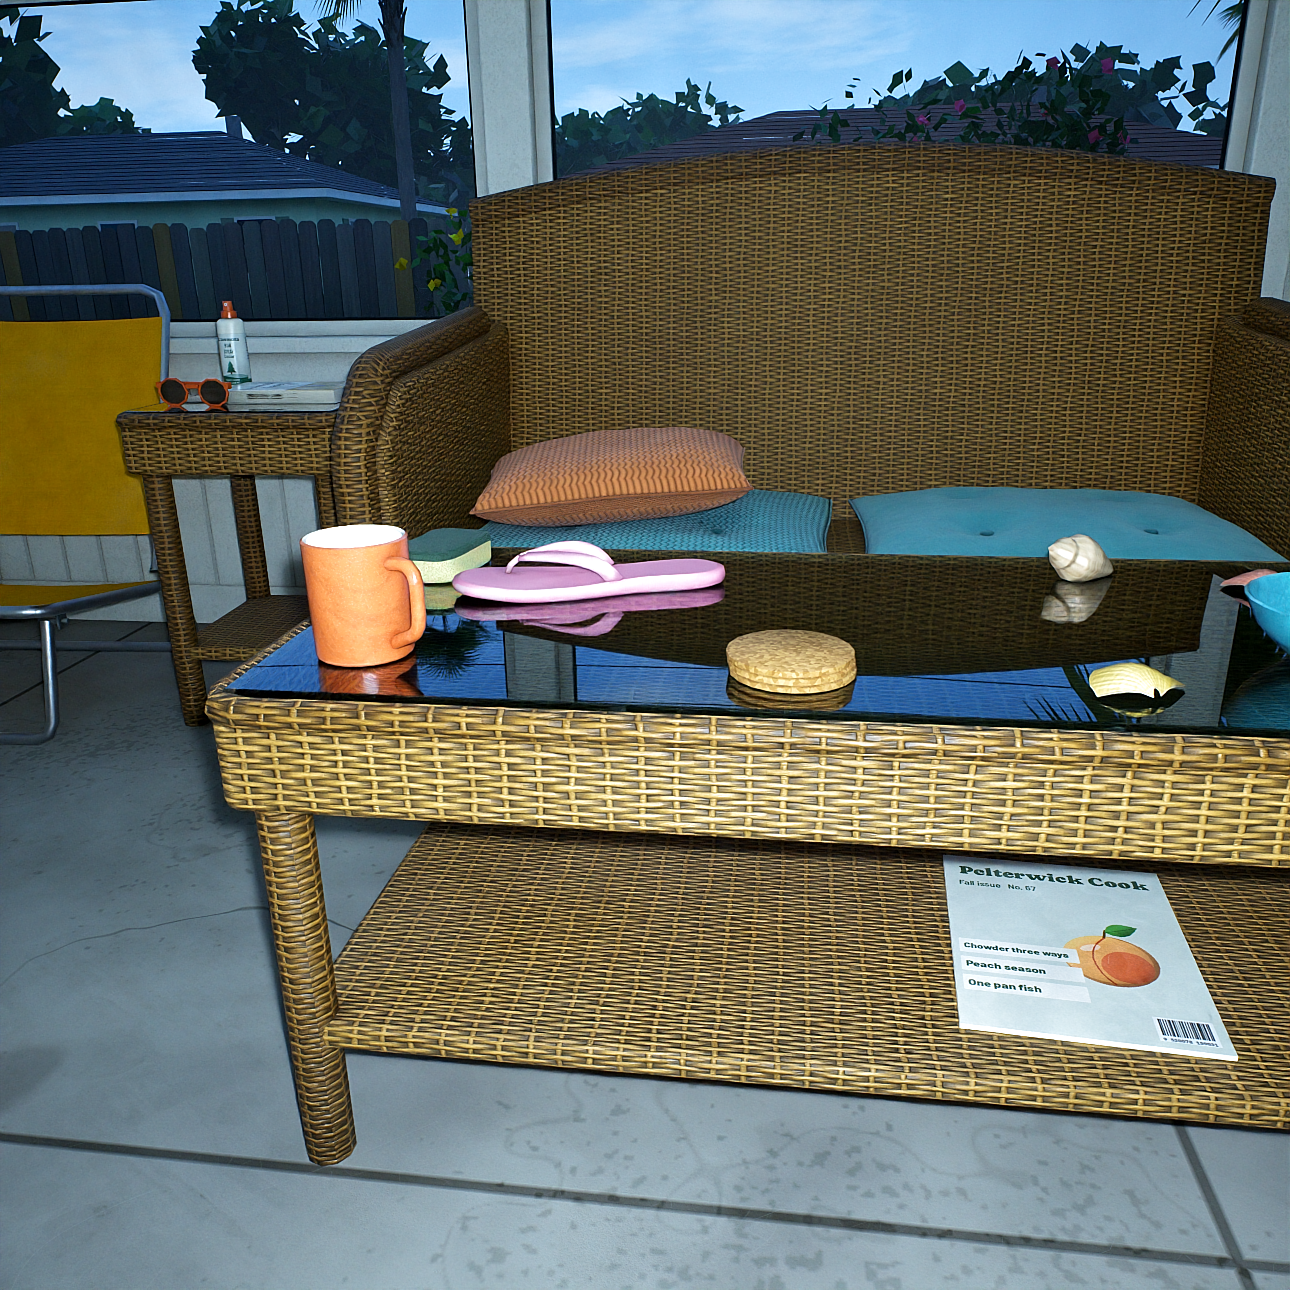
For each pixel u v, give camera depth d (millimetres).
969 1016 888
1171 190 1778
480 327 1851
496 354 1906
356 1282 832
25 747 1795
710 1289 822
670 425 1971
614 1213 889
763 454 1958
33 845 1484
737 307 1910
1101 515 1520
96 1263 852
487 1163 941
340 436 1385
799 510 1685
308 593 827
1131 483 1882
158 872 1411
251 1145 965
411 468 1502
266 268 8168
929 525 1539
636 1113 994
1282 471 1550
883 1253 849
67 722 1894
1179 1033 865
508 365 1987
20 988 1184
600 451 1561
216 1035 1106
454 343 1717
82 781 1670
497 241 1950
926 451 1918
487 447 1869
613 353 1959
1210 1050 846
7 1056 1081
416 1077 1043
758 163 1848
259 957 1231
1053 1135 961
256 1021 1126
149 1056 1078
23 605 1768
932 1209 888
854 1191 907
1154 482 1877
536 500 1516
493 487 1532
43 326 2158
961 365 1879
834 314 1889
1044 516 1534
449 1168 937
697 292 1915
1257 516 1629
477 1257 852
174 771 1699
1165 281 1809
